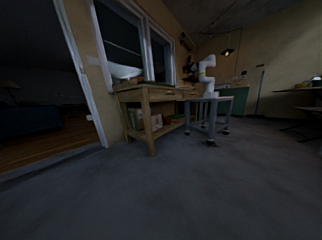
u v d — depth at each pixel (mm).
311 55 1393
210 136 857
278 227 324
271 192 439
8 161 775
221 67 2132
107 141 906
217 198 424
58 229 344
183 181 517
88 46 701
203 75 857
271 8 1405
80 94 4295
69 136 1283
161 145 924
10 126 1203
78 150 903
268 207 382
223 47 2010
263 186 469
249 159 669
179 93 958
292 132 1088
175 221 352
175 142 973
